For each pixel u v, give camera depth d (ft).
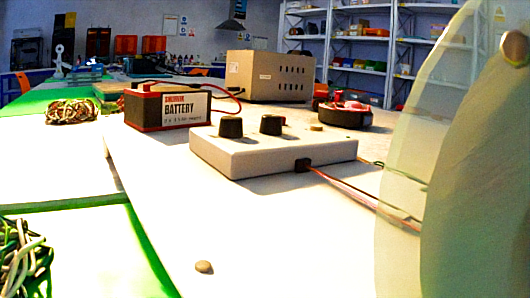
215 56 22.434
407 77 9.547
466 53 8.708
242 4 22.455
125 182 0.676
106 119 1.345
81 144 1.604
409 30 10.422
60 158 1.337
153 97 1.138
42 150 1.417
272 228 0.544
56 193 0.972
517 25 6.795
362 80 12.871
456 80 9.213
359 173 0.876
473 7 7.040
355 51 13.000
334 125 2.406
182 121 1.259
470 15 8.196
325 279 0.406
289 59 3.350
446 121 9.077
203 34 21.442
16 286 0.402
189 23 20.622
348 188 0.702
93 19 16.745
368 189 0.756
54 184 1.042
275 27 24.622
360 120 2.290
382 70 11.129
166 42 20.088
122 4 17.565
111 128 1.178
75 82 5.542
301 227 0.554
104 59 16.302
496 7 7.310
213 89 4.609
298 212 0.614
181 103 1.236
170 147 0.986
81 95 3.823
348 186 0.770
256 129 1.003
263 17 23.767
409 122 3.009
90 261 0.653
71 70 7.609
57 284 0.535
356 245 0.498
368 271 0.423
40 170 1.150
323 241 0.509
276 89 3.353
